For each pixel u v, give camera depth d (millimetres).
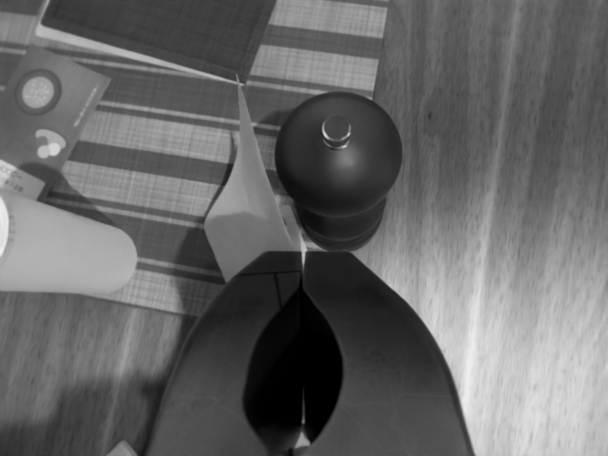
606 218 318
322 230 262
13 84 364
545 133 330
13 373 335
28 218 224
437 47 345
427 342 112
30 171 353
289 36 353
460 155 332
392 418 95
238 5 357
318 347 132
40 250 231
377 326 117
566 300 313
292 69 350
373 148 180
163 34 358
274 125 344
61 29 366
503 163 329
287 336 135
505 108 334
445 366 106
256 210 250
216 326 117
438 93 340
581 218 320
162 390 325
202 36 355
